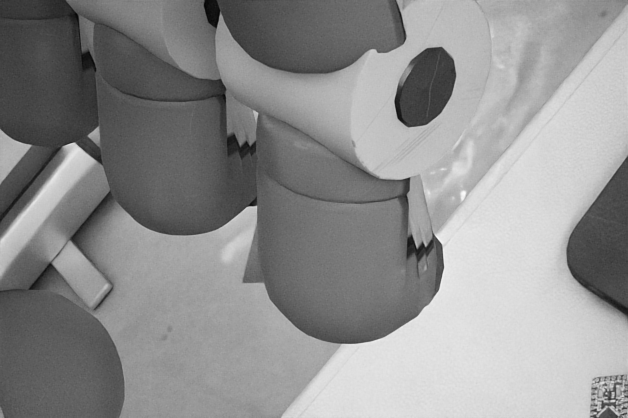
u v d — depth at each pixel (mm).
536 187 734
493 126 1716
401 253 173
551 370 689
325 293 175
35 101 212
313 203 170
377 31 154
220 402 1758
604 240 690
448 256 745
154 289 1887
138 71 185
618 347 675
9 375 184
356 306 175
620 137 721
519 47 1743
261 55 158
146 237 1932
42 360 188
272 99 166
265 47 157
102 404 194
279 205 172
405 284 177
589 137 730
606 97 734
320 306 176
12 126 216
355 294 174
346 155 163
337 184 167
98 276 1932
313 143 166
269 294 183
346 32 153
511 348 705
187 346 1820
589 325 688
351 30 153
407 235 172
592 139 729
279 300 180
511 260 725
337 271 173
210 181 194
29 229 1950
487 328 716
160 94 186
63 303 197
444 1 160
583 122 735
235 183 196
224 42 169
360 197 168
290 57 156
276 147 169
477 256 736
